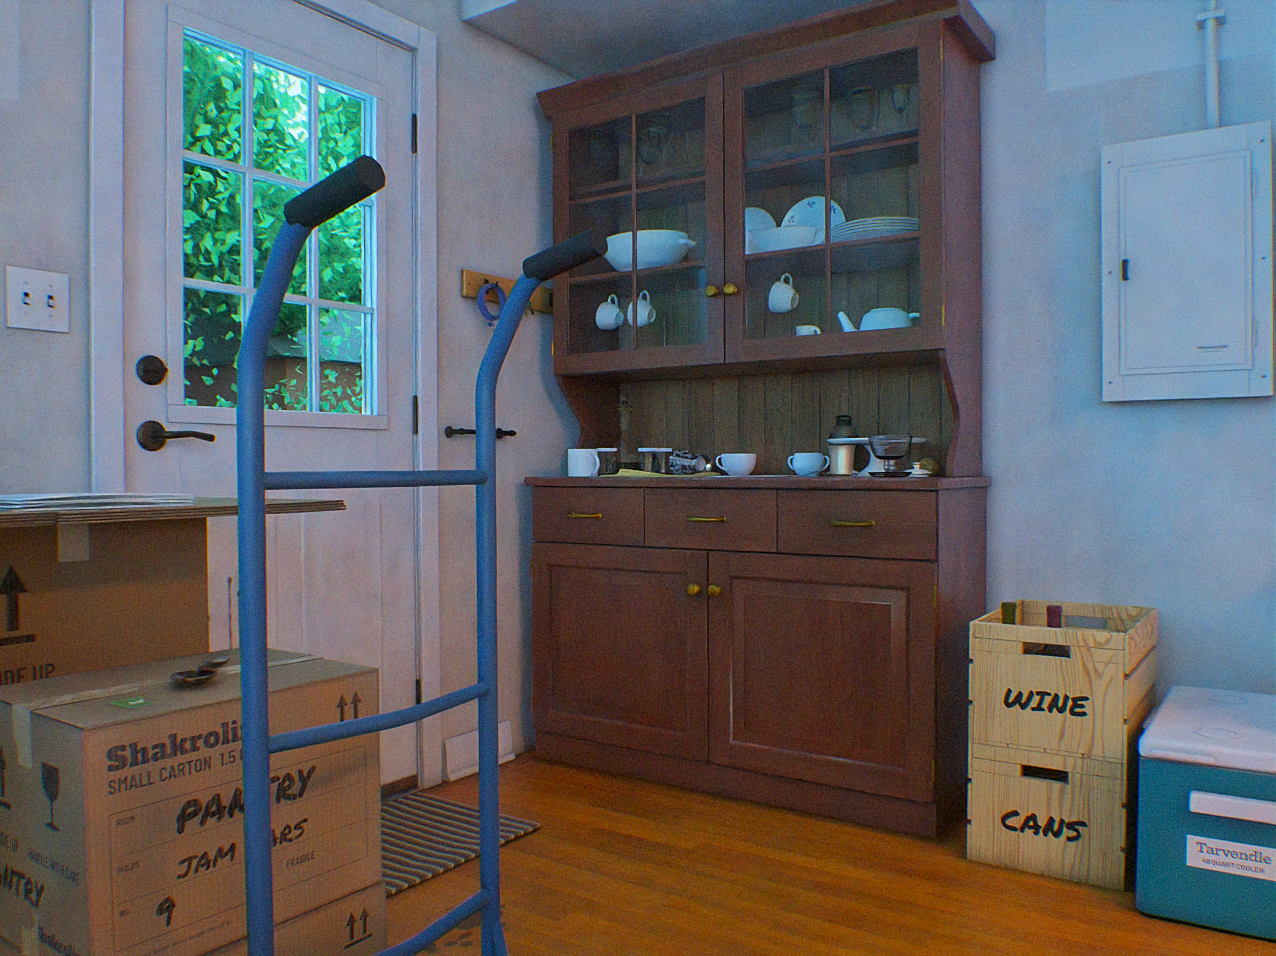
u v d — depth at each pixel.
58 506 1.346
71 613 1.492
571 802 2.645
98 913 1.077
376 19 2.584
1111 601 2.527
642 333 3.299
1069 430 2.577
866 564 2.436
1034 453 2.628
